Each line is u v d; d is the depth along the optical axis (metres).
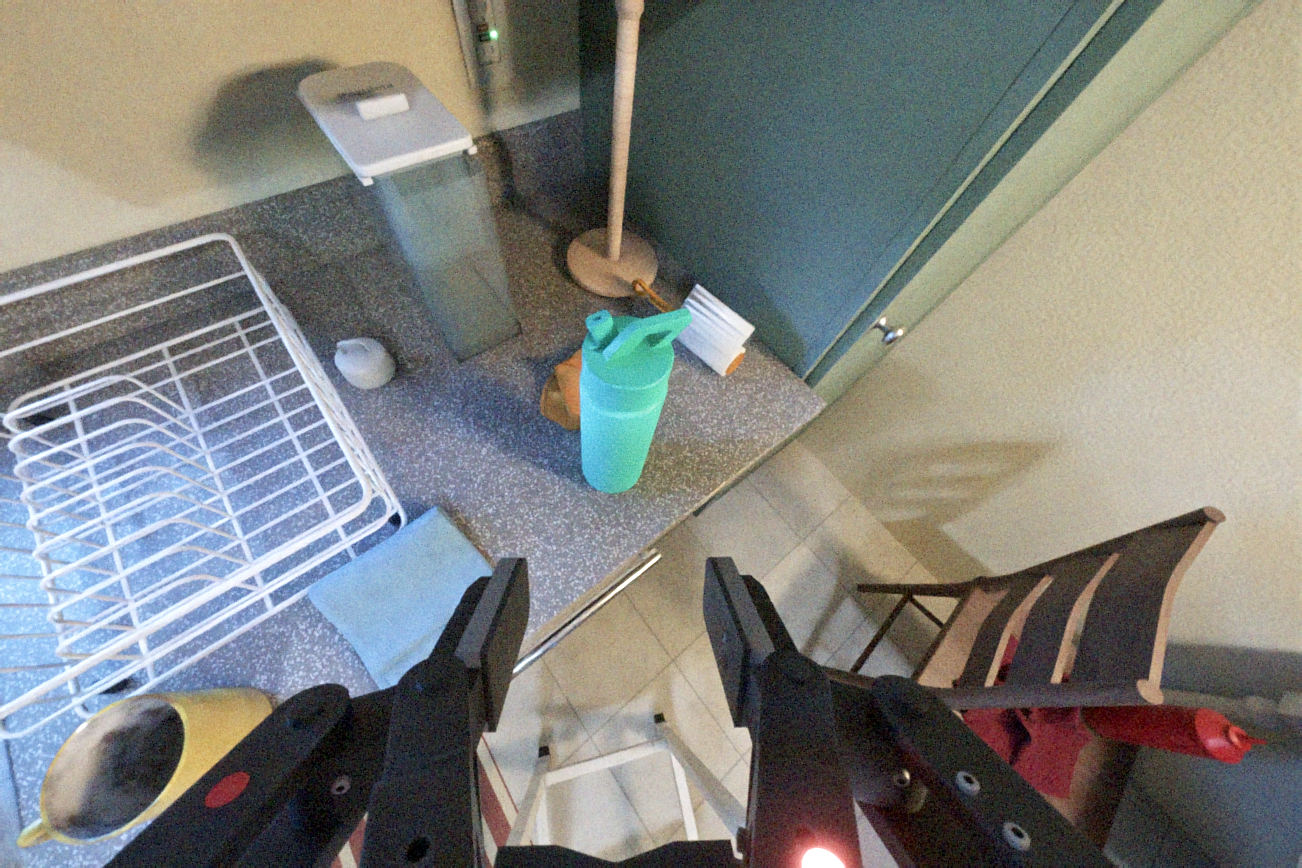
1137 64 0.351
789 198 0.483
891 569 1.440
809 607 1.355
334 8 0.446
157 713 0.336
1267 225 0.587
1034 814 0.057
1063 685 0.569
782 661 0.081
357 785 0.070
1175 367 0.728
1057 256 0.774
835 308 0.511
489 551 0.460
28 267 0.446
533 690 1.175
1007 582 0.916
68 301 0.474
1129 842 1.161
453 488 0.487
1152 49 0.350
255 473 0.472
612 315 0.630
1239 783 1.002
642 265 0.661
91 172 0.428
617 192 0.555
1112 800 0.814
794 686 0.076
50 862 0.324
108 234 0.469
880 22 0.340
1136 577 0.592
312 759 0.064
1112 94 0.370
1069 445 0.916
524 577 0.117
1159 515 0.854
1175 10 0.283
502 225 0.693
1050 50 0.280
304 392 0.522
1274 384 0.653
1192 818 1.146
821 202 0.456
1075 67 0.290
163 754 0.348
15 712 0.361
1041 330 0.850
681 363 0.603
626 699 1.189
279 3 0.421
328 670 0.397
